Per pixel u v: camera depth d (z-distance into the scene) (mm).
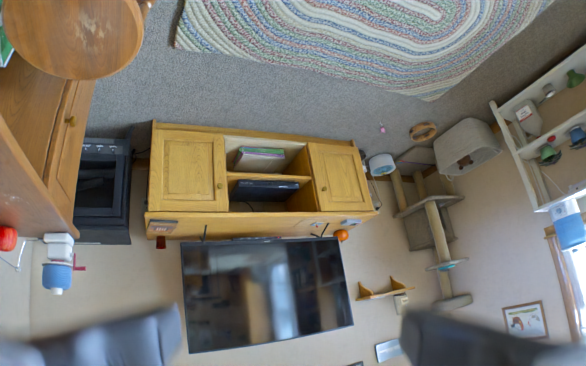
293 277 1713
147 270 1638
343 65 1392
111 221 1307
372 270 2274
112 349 78
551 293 1648
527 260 1846
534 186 1829
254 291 1590
